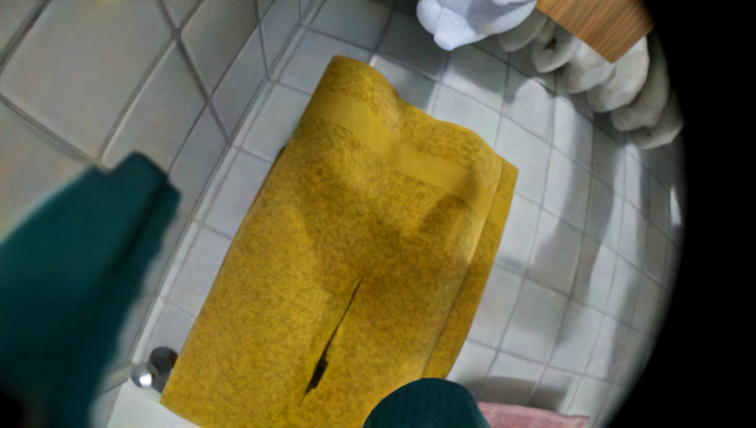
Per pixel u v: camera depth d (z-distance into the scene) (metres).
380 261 0.332
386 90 0.355
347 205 0.328
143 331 0.393
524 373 0.368
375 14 0.508
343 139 0.330
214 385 0.290
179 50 0.243
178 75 0.259
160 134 0.273
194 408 0.289
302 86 0.474
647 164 0.444
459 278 0.319
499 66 0.487
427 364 0.306
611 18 0.152
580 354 0.367
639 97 0.314
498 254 0.414
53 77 0.139
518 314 0.392
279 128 0.459
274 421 0.290
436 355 0.308
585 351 0.367
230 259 0.328
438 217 0.322
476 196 0.329
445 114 0.463
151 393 0.365
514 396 0.360
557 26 0.328
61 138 0.163
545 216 0.425
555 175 0.440
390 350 0.294
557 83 0.482
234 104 0.401
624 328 0.369
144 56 0.207
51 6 0.115
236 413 0.284
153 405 0.367
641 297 0.380
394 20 0.505
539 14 0.318
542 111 0.467
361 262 0.334
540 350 0.376
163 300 0.404
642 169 0.442
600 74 0.323
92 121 0.185
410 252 0.320
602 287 0.392
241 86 0.396
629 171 0.441
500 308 0.395
